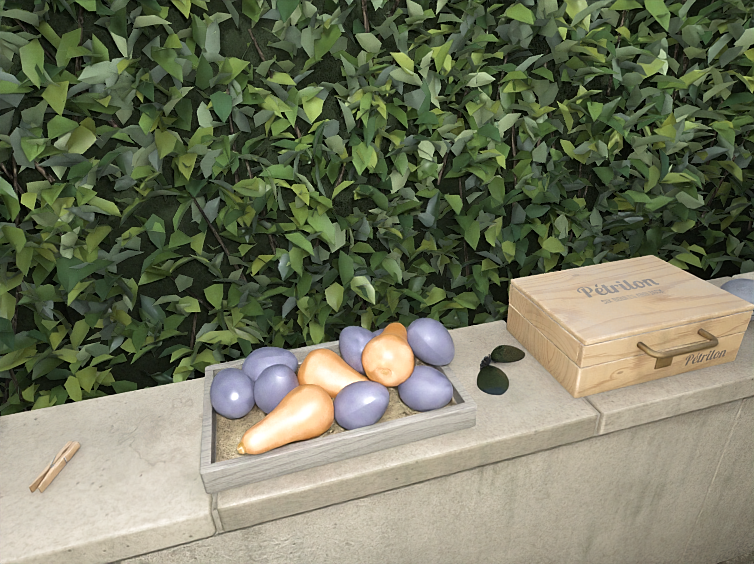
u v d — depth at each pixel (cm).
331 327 107.9
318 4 86.0
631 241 111.2
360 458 58.5
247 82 88.4
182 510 53.1
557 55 84.4
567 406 64.8
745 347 74.5
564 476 72.2
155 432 64.2
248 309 88.3
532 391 67.9
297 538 62.8
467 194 110.1
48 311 90.5
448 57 83.8
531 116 93.6
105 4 71.5
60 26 77.9
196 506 53.5
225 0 78.1
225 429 61.9
